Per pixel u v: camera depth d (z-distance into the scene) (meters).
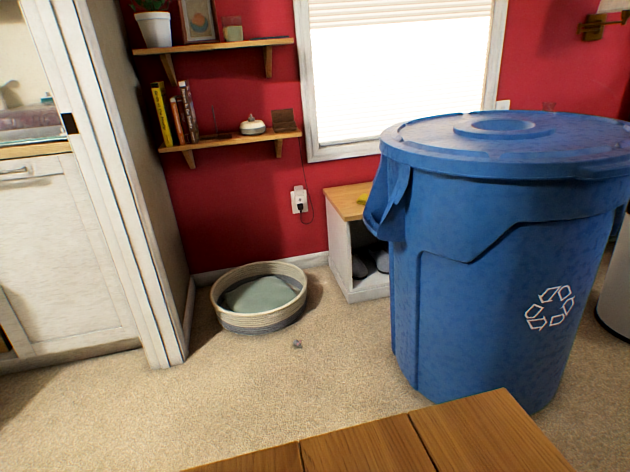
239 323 1.630
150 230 1.322
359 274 1.839
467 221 0.906
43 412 1.367
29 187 1.229
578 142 0.894
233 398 1.361
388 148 1.023
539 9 1.844
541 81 2.003
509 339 1.033
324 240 2.108
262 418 1.276
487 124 1.142
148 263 1.328
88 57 1.045
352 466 0.358
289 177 1.913
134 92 1.474
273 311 1.605
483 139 0.992
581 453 1.089
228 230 1.958
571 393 1.272
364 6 1.682
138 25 1.516
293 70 1.711
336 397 1.331
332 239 1.976
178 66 1.605
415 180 0.970
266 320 1.619
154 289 1.374
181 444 1.212
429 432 0.384
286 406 1.313
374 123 1.909
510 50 1.896
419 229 1.017
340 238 1.788
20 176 1.203
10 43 1.451
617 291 1.455
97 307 1.452
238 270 1.964
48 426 1.311
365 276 1.857
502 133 0.975
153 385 1.444
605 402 1.232
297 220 2.021
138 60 1.565
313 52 1.713
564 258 0.916
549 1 1.839
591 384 1.298
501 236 0.901
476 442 0.370
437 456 0.361
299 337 1.627
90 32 1.052
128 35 1.522
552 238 0.885
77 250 1.346
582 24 1.825
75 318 1.451
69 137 1.115
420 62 1.834
